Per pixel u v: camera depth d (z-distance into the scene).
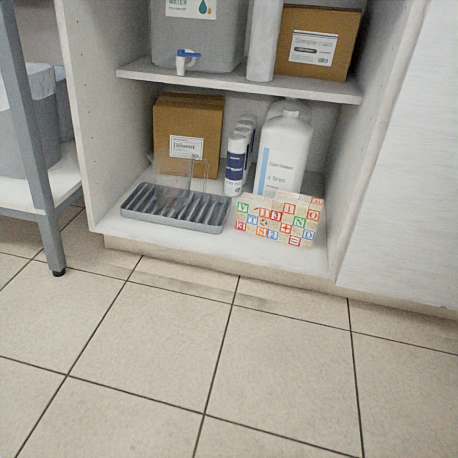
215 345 0.853
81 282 1.003
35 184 0.856
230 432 0.692
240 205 0.980
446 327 0.932
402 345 0.878
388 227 0.765
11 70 0.715
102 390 0.749
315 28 0.923
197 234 0.997
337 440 0.689
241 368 0.806
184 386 0.765
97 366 0.794
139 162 1.239
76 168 1.083
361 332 0.906
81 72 0.815
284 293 1.005
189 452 0.660
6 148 0.956
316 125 1.272
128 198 1.086
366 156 0.719
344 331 0.905
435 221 0.733
